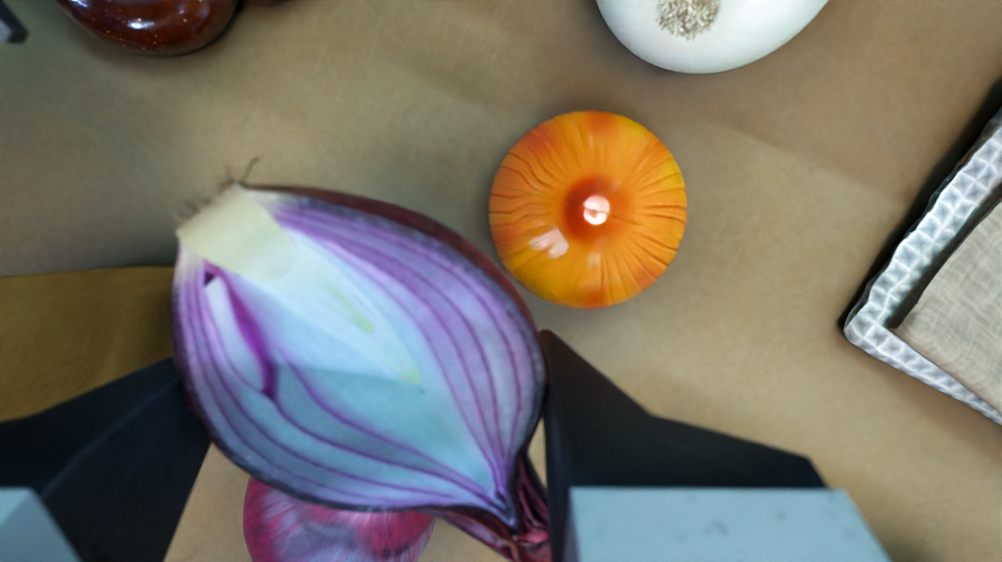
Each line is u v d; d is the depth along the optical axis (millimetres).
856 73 225
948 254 218
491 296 98
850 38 223
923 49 222
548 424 110
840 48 224
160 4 218
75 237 254
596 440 87
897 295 222
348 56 237
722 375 242
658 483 79
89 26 223
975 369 210
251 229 91
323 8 235
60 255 255
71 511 83
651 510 72
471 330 101
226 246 92
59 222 253
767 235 234
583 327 243
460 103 236
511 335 102
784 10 164
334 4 235
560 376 110
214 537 266
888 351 224
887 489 243
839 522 71
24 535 75
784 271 235
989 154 210
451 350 104
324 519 187
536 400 110
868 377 238
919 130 226
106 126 247
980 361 211
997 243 212
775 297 237
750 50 177
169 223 250
